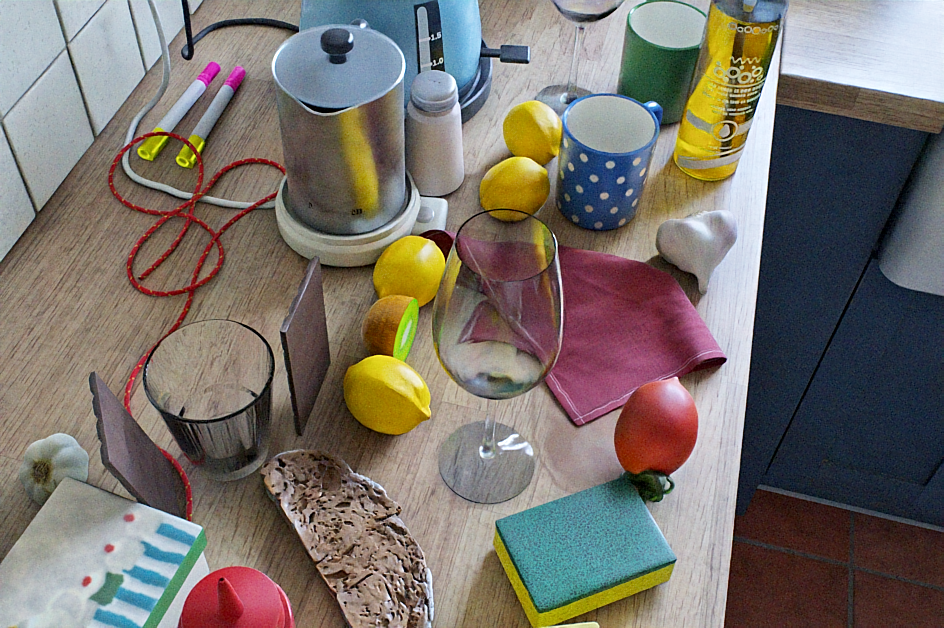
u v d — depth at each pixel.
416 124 0.867
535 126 0.918
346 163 0.780
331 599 0.671
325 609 0.667
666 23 0.996
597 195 0.866
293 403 0.722
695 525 0.718
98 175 0.923
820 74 1.068
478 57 0.991
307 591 0.674
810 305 1.352
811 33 1.116
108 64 0.943
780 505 1.776
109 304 0.826
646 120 0.874
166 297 0.833
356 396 0.727
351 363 0.798
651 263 0.881
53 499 0.632
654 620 0.671
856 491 1.626
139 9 0.975
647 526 0.679
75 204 0.898
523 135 0.921
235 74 1.006
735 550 1.717
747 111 0.892
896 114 1.068
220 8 1.100
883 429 1.512
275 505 0.714
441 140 0.874
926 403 1.447
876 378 1.435
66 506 0.629
